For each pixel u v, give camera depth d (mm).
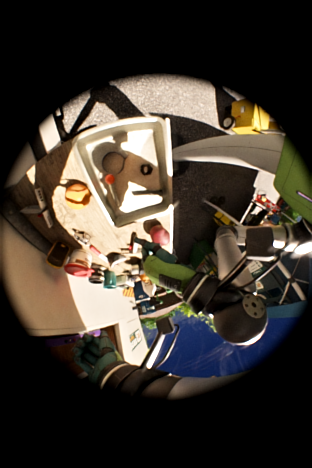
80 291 249
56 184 96
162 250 148
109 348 58
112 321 334
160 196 207
